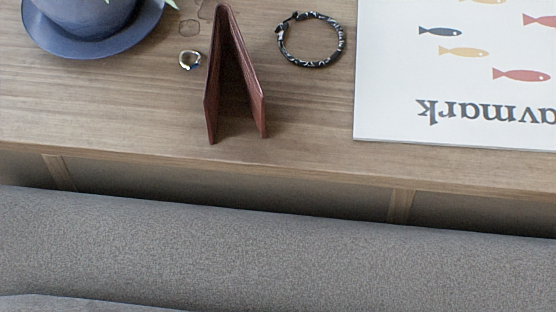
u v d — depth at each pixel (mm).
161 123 833
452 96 840
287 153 815
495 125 823
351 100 844
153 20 874
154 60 871
